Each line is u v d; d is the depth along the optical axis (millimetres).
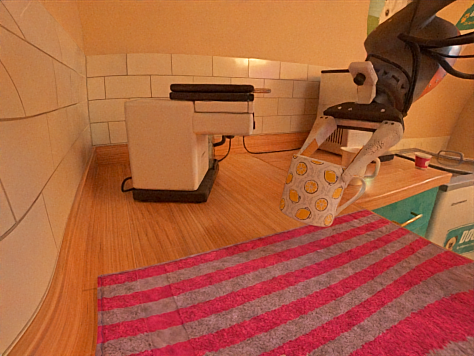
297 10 987
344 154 687
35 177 220
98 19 709
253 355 225
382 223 475
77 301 262
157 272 342
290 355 223
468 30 1513
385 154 931
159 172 541
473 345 247
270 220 495
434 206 927
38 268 194
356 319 260
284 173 790
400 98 367
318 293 306
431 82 390
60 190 319
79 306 265
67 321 217
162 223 480
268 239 423
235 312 280
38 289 190
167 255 386
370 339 232
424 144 1736
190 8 819
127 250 396
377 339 232
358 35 1164
